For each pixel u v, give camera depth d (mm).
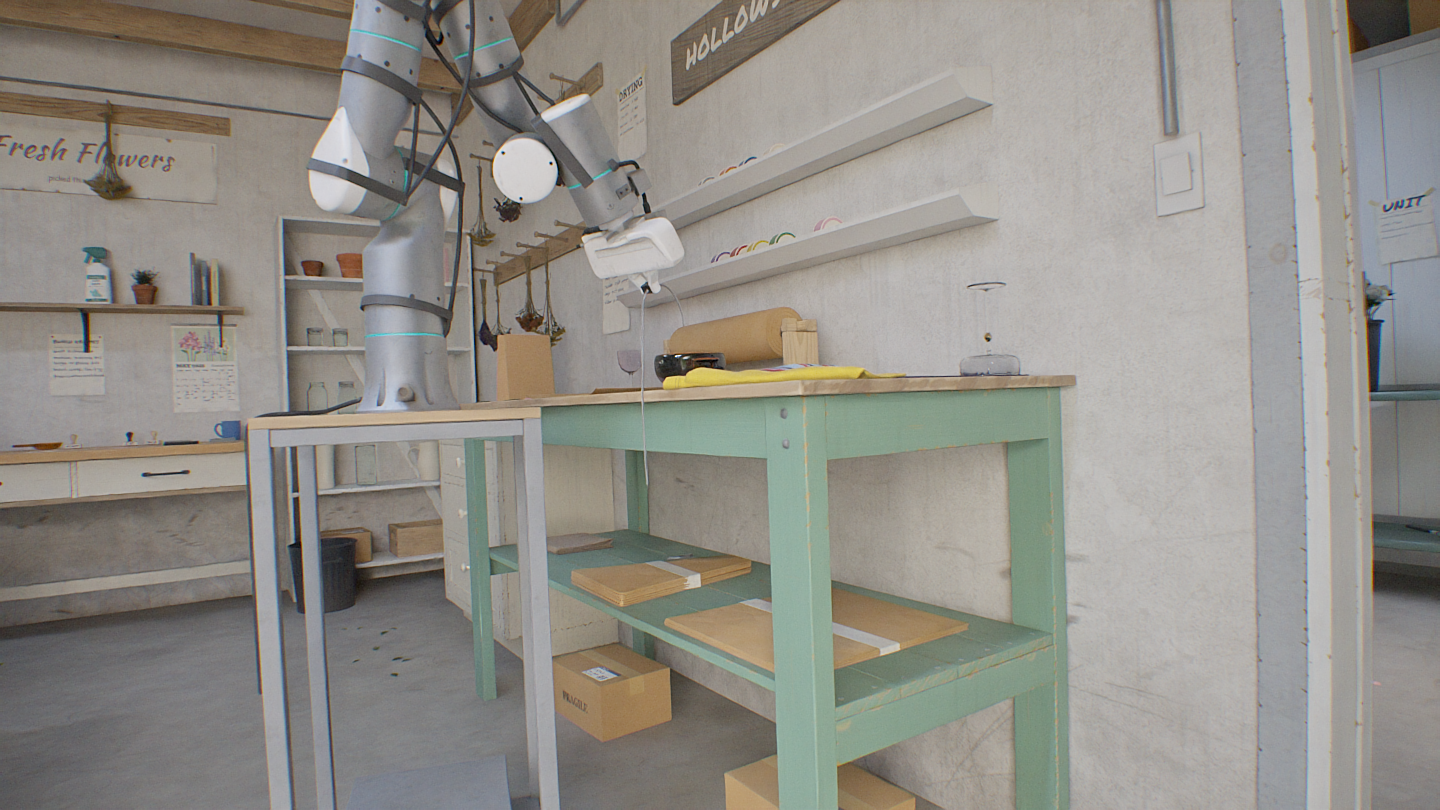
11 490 2905
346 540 3690
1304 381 1048
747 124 2126
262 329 3896
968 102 1455
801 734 1073
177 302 3692
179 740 2082
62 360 3431
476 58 1226
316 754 1331
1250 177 1094
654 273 1346
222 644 2993
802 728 1070
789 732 1095
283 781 1044
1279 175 1063
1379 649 2406
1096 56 1293
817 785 1049
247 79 3864
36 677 2614
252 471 1037
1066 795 1369
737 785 1486
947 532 1601
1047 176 1381
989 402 1262
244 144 3857
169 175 3664
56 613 3402
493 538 2716
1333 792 1037
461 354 4314
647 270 1324
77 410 3464
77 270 3470
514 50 1256
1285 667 1076
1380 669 2239
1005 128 1449
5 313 3319
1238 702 1141
